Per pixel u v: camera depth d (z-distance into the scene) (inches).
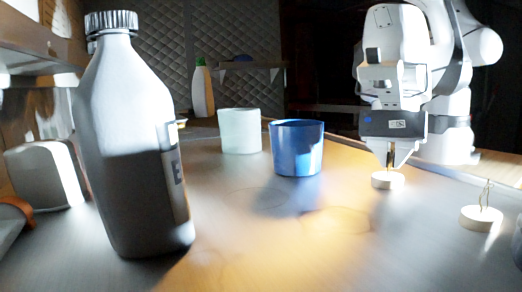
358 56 17.01
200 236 10.97
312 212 12.73
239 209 13.30
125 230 8.76
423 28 14.06
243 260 9.35
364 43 15.29
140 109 7.87
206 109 46.17
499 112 108.26
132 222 8.72
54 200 12.99
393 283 7.74
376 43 14.46
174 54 62.50
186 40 62.18
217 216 12.65
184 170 19.44
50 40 13.30
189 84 65.83
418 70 11.84
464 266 8.10
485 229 9.88
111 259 9.32
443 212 11.91
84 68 23.09
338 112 99.82
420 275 7.96
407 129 14.15
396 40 13.85
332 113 101.36
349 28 177.62
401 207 12.71
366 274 8.28
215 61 66.02
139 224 8.82
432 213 11.90
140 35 58.61
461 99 24.69
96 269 8.69
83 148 7.97
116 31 8.01
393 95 12.85
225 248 10.11
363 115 15.12
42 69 18.85
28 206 11.22
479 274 7.60
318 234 10.85
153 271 8.72
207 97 45.94
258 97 72.32
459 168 25.19
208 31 63.09
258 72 70.20
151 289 7.83
